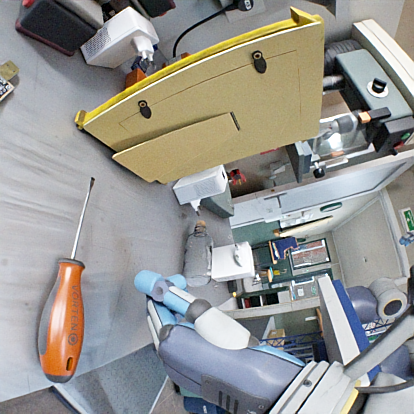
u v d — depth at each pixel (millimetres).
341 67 405
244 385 89
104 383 727
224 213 512
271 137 222
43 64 142
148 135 198
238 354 101
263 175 1331
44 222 127
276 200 1409
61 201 145
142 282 143
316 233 5666
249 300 3578
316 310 1701
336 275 5488
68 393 569
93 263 159
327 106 741
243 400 86
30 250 113
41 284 113
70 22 132
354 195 1723
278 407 75
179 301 131
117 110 162
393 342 63
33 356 91
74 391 593
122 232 202
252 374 90
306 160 411
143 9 248
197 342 110
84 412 582
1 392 65
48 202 134
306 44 120
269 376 88
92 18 138
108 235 184
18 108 119
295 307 1789
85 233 160
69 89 170
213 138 208
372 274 3181
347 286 5114
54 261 127
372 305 547
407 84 304
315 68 140
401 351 346
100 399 672
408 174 1614
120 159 205
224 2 324
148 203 259
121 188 217
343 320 492
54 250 130
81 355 120
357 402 64
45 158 138
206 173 331
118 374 813
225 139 212
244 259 362
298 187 1201
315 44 120
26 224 114
